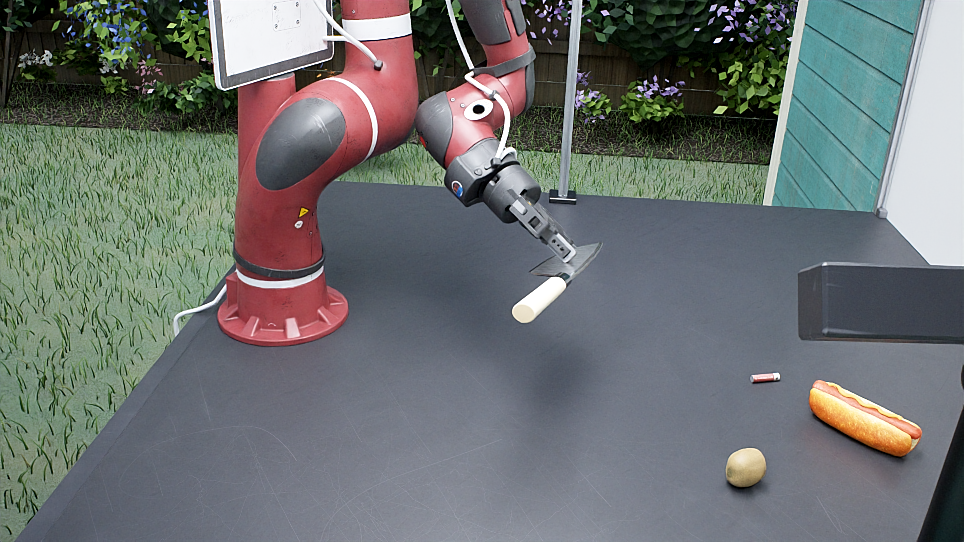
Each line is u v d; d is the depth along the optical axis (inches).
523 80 50.54
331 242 65.28
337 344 51.54
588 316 55.71
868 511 39.12
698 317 56.02
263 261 50.10
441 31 183.50
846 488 40.60
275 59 46.83
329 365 49.37
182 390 46.55
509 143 186.43
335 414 45.00
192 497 38.73
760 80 172.56
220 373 48.22
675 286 60.12
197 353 50.09
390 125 50.28
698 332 54.19
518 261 63.14
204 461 41.10
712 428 44.82
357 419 44.66
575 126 200.40
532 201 48.24
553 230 45.15
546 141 188.65
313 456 41.75
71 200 148.17
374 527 37.40
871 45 86.55
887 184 73.07
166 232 136.07
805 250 66.62
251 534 36.73
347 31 51.29
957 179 61.24
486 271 61.43
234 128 191.13
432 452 42.34
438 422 44.65
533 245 65.89
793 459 42.57
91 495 38.57
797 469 41.85
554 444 43.22
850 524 38.30
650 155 181.76
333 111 46.49
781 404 47.02
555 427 44.54
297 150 45.96
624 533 37.50
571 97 70.96
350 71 50.73
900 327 12.08
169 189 154.90
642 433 44.27
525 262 63.02
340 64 216.47
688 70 208.80
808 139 106.20
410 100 52.10
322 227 67.90
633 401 46.93
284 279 50.87
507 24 48.62
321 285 53.16
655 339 53.22
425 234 67.22
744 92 177.86
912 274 12.18
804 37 110.36
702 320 55.66
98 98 212.44
